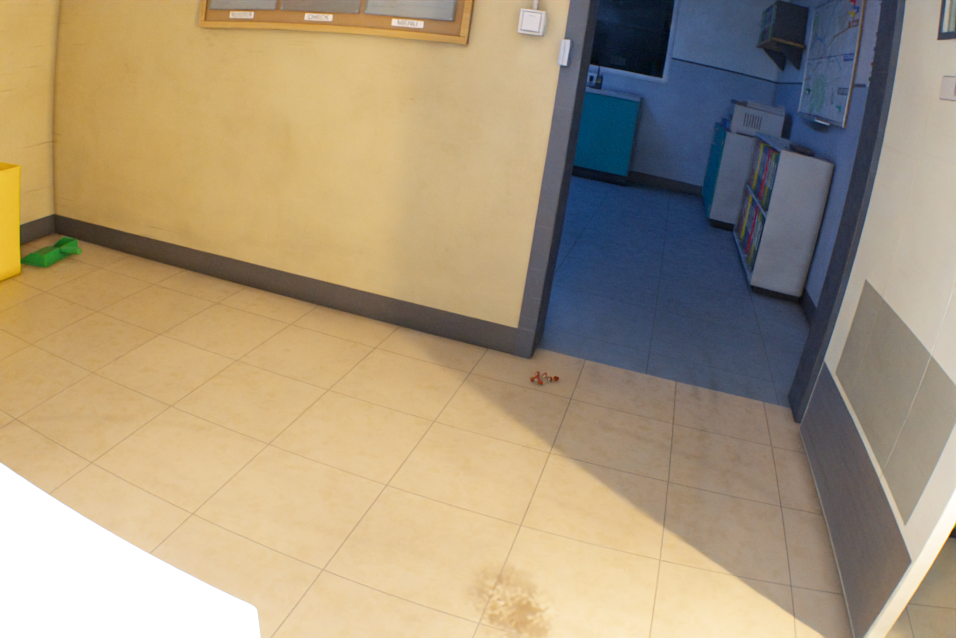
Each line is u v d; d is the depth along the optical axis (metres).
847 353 1.721
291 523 1.370
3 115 2.318
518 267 2.213
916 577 1.021
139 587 0.267
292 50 2.187
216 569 1.193
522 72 2.000
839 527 1.447
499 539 1.427
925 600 1.267
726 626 1.216
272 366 2.001
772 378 2.409
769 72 5.384
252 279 2.540
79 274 2.420
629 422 1.983
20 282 2.256
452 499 1.540
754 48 5.354
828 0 3.463
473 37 2.004
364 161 2.247
